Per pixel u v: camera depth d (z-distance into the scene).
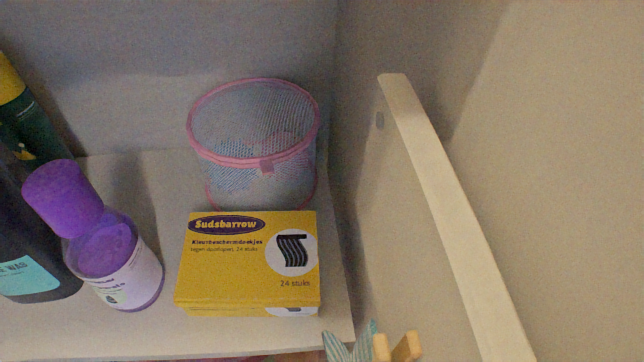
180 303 0.314
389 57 0.216
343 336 0.341
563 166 0.082
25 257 0.287
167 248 0.401
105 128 0.467
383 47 0.226
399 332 0.146
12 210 0.265
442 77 0.147
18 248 0.278
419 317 0.120
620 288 0.068
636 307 0.064
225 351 0.329
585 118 0.074
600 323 0.073
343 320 0.352
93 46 0.374
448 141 0.148
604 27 0.067
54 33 0.355
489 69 0.111
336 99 0.432
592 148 0.073
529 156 0.096
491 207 0.118
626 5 0.062
